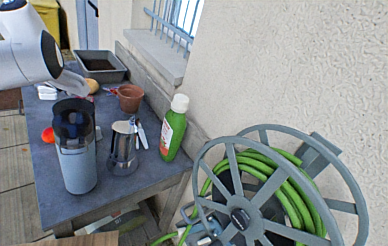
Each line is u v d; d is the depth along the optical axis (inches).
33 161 23.25
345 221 17.88
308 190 11.91
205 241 29.30
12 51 14.93
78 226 23.10
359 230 14.58
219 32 25.25
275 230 14.60
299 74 18.59
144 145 29.34
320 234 14.27
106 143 28.22
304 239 12.90
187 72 32.12
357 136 15.99
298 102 19.15
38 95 32.28
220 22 24.81
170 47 42.00
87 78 38.29
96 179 22.07
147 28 48.43
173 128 24.29
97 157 26.00
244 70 23.36
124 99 31.99
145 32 46.08
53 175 22.57
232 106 25.90
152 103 37.03
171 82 33.28
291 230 13.54
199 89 30.55
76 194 20.84
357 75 15.26
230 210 18.15
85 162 18.41
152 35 45.48
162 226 41.90
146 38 43.20
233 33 23.58
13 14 15.03
